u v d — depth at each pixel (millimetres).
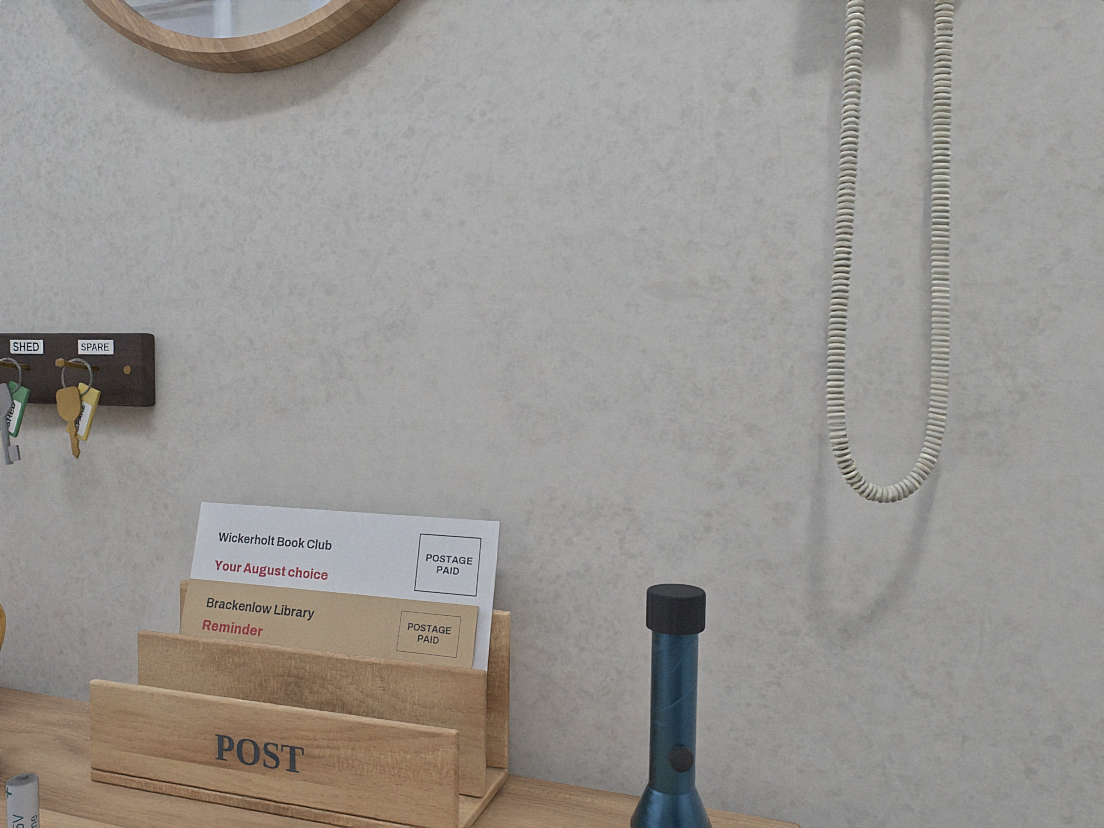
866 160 513
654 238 555
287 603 607
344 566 603
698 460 553
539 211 579
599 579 578
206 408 672
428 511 616
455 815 492
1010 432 495
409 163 607
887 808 527
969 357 500
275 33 610
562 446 582
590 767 586
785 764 545
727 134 537
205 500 677
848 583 528
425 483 615
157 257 680
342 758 510
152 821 517
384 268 617
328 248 631
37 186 716
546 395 583
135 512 700
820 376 527
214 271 664
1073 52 476
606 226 565
